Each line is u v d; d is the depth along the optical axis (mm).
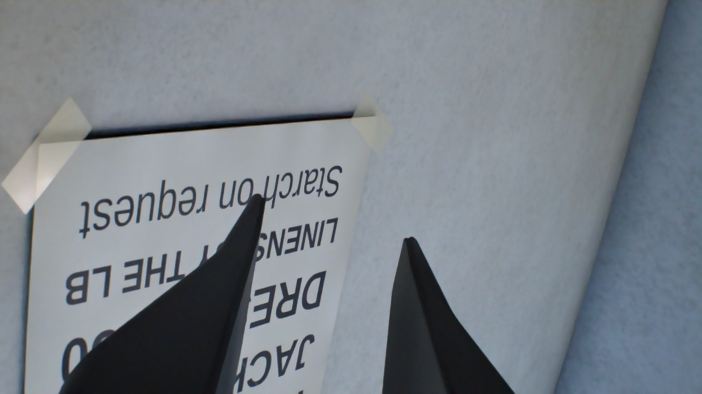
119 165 332
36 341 327
